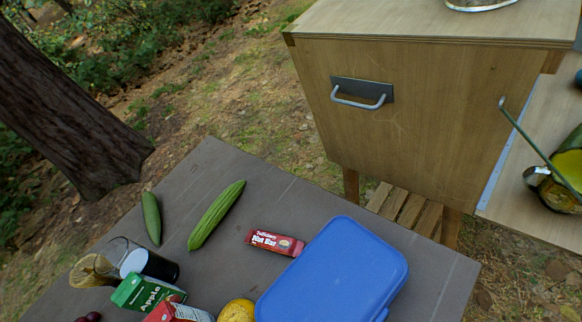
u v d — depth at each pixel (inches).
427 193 23.33
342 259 14.00
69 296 22.22
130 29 188.18
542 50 10.43
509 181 22.14
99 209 84.90
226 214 22.42
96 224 80.36
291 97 90.17
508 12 11.85
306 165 67.95
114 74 145.29
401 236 16.58
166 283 17.72
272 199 21.85
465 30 12.03
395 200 44.27
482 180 17.95
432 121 16.71
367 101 19.02
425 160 20.05
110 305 20.32
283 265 17.89
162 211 25.25
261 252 19.06
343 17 17.11
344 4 18.41
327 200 20.07
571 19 10.27
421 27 13.38
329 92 20.94
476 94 13.53
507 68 11.72
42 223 90.37
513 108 12.91
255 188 23.25
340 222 15.41
